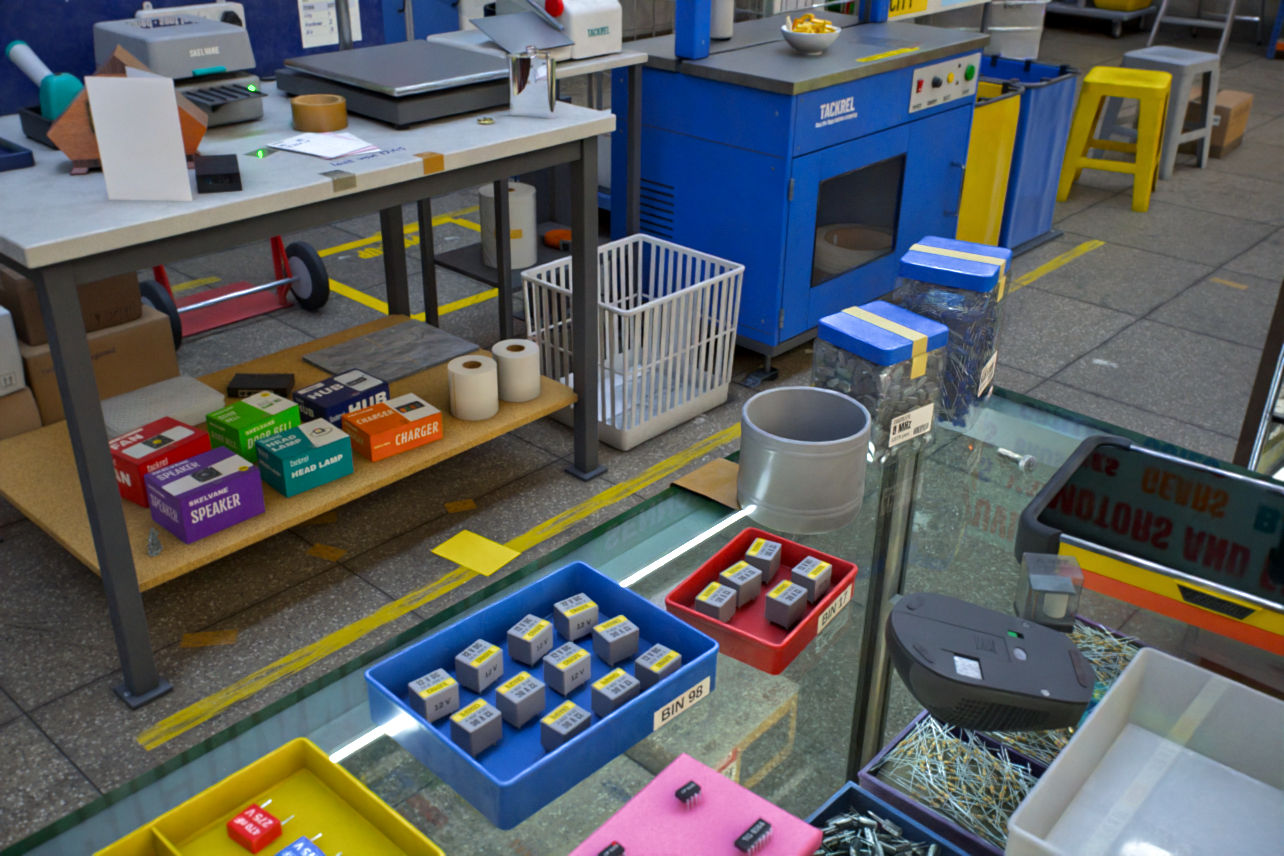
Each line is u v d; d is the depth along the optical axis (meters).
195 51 2.130
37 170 1.947
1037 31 7.098
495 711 0.570
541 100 2.320
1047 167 4.096
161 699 2.035
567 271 2.998
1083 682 0.590
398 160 2.049
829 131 2.952
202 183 1.851
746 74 2.849
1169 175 4.951
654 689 0.576
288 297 3.644
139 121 1.769
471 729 0.559
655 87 3.066
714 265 3.127
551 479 2.706
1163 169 4.928
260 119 2.278
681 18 2.951
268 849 0.519
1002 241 4.064
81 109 1.894
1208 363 3.333
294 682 2.077
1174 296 3.781
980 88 3.883
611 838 0.516
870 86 3.020
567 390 2.652
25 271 1.747
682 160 3.084
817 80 2.830
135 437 2.236
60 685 2.063
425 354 2.786
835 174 3.033
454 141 2.167
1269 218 4.503
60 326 1.725
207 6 2.430
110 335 2.789
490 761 0.568
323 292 3.470
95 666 2.108
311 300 3.506
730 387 3.145
